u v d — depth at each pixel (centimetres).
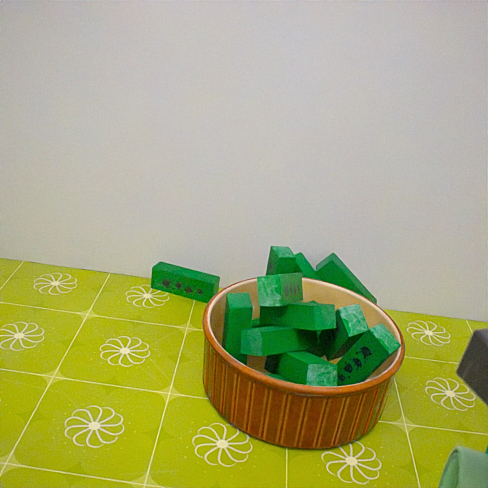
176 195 87.3
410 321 90.0
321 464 62.7
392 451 65.4
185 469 60.2
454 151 81.7
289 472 61.3
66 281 89.7
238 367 61.9
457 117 79.8
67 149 85.6
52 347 75.3
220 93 80.8
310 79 79.2
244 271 91.6
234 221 88.3
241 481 59.6
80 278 90.9
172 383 71.8
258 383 61.4
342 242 88.4
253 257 90.5
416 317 91.2
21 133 85.1
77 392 68.5
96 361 73.8
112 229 90.3
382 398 65.9
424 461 64.5
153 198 87.7
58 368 71.8
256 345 67.0
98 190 87.8
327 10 75.5
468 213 85.2
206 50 78.6
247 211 87.5
